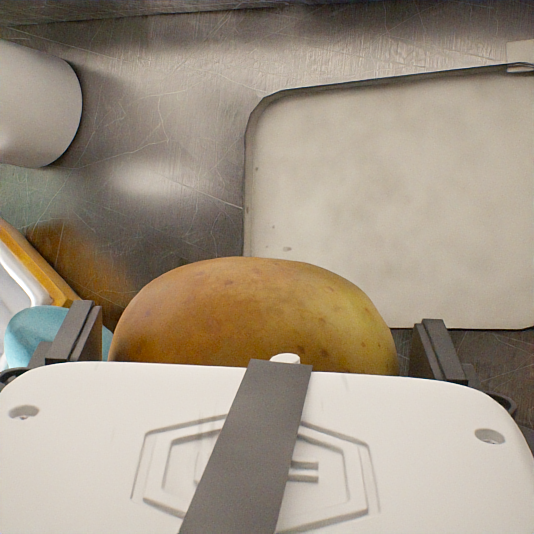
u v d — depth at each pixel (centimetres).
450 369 22.9
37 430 16.9
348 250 50.5
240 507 13.6
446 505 15.3
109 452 16.2
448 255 47.6
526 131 45.9
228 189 55.2
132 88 59.4
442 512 15.1
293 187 52.5
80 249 60.8
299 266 26.0
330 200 51.2
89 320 24.8
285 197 52.7
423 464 16.4
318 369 24.1
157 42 58.7
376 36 50.9
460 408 18.5
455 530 14.6
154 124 58.3
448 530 14.6
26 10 60.4
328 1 51.8
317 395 18.5
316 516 14.6
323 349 24.2
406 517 14.8
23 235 63.3
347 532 14.3
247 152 53.5
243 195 53.3
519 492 16.0
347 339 24.6
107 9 58.4
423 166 48.6
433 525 14.7
